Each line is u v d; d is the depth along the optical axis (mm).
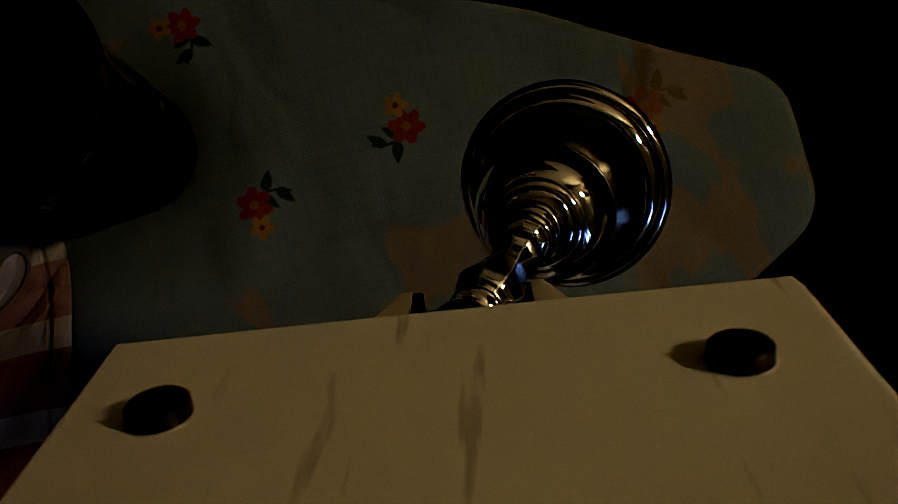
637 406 79
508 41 465
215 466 78
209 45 479
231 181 471
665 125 454
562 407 80
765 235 445
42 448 84
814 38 1304
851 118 1289
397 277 459
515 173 210
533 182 207
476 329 95
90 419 87
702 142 452
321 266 463
